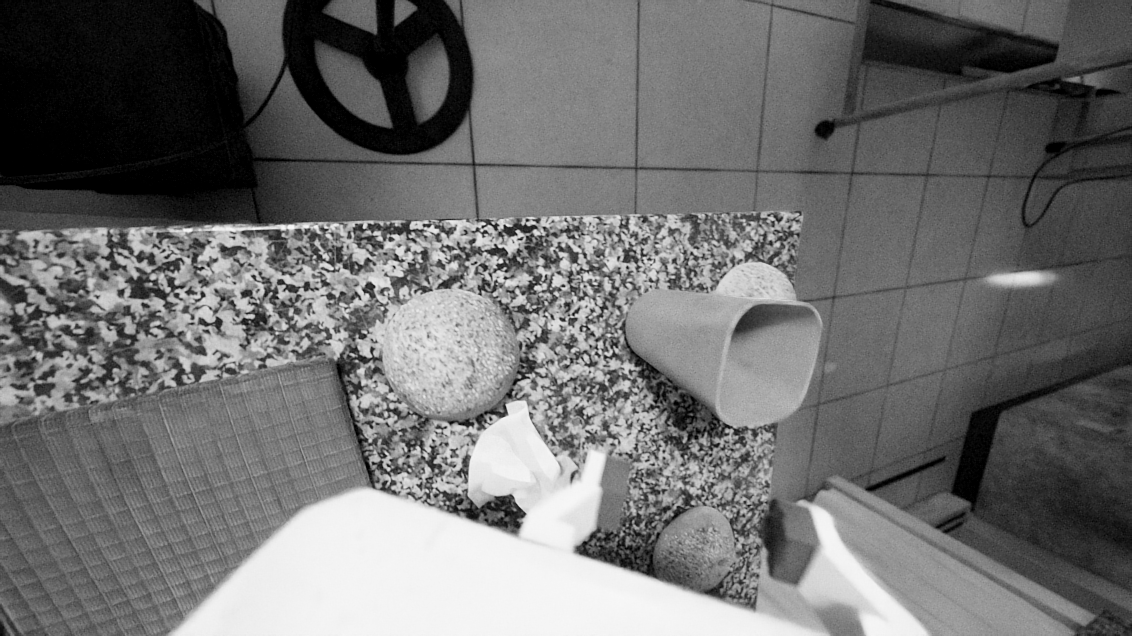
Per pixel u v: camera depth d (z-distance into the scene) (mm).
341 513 99
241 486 202
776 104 1446
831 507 1920
